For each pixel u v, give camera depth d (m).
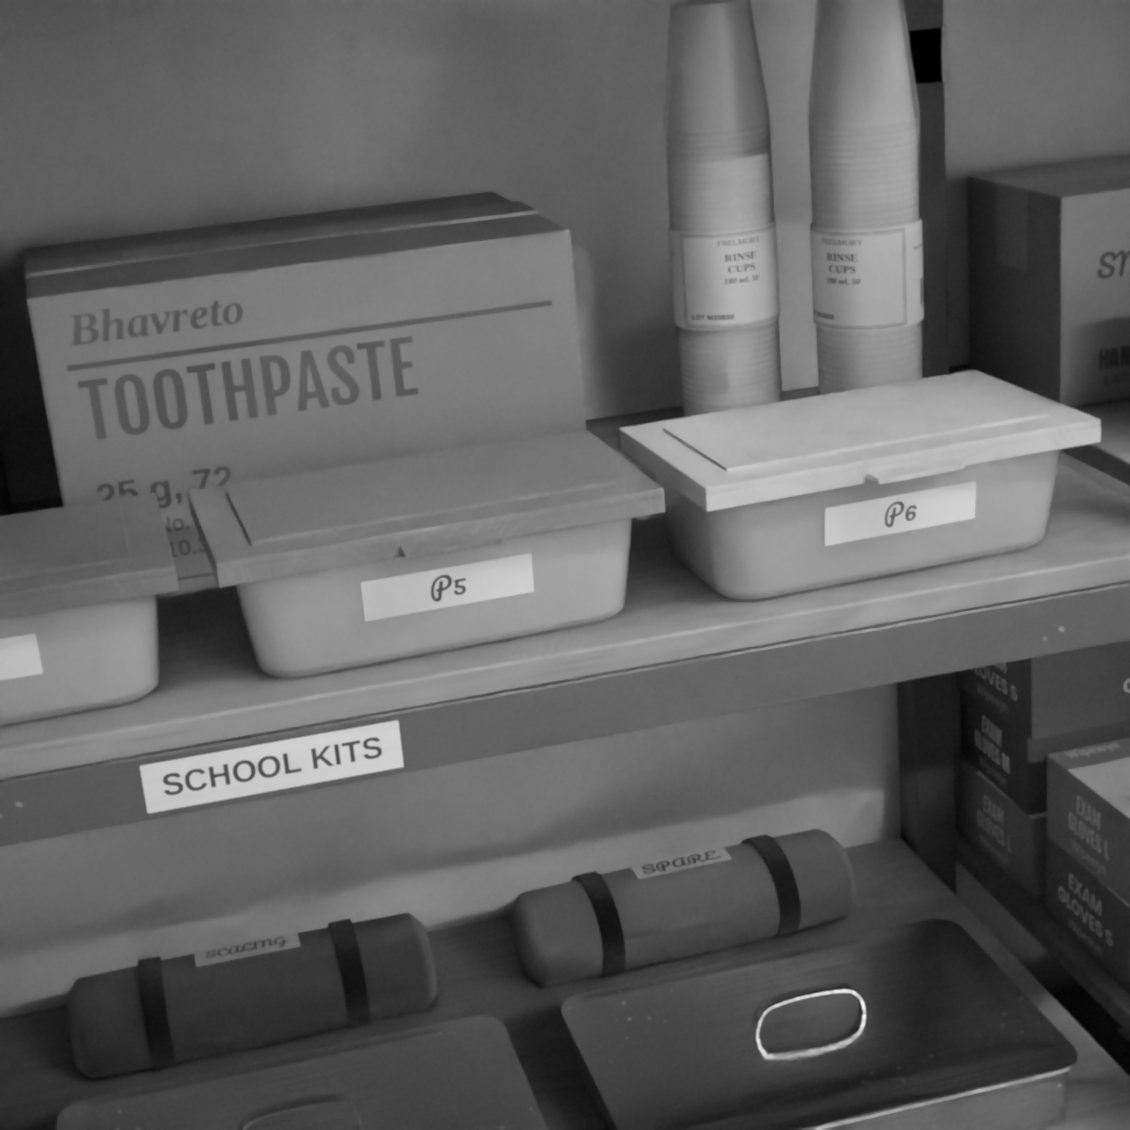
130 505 1.030
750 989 1.296
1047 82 1.444
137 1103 1.229
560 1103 1.281
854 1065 1.203
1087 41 1.443
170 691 0.972
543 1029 1.367
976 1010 1.250
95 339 1.083
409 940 1.377
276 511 0.989
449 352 1.140
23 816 0.929
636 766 1.533
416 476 1.030
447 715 0.970
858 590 1.028
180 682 0.983
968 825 1.577
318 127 1.319
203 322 1.096
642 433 1.082
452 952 1.479
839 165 1.215
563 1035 1.358
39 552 0.956
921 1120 1.183
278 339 1.110
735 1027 1.254
